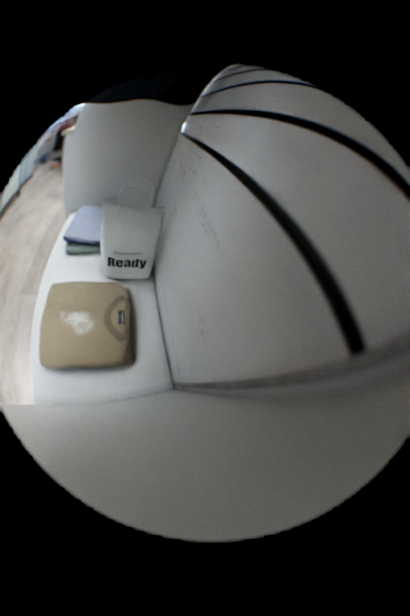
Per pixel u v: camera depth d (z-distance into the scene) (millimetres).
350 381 71
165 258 458
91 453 54
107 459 52
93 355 321
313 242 96
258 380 147
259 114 116
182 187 337
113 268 452
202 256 247
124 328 404
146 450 72
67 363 270
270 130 101
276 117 98
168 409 190
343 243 76
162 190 566
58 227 807
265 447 55
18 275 492
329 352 88
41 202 743
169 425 122
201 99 247
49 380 245
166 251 449
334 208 77
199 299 261
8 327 357
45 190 802
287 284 120
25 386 321
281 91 56
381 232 51
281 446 51
